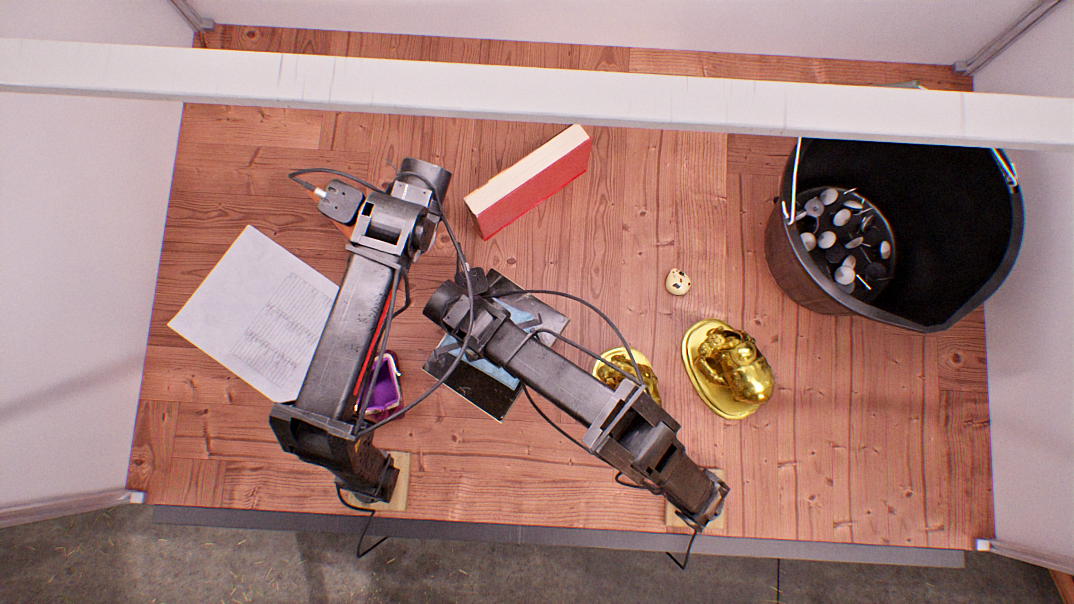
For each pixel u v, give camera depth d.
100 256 1.073
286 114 1.285
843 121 0.516
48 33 0.938
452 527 1.169
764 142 1.285
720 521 1.155
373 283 0.774
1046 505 1.060
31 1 0.905
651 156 1.278
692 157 1.279
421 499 1.174
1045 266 1.091
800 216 1.216
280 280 1.233
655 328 1.226
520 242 1.249
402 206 0.795
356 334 0.761
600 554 1.843
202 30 1.301
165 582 1.821
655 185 1.269
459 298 0.986
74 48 0.519
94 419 1.081
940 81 1.309
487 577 1.831
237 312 1.222
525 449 1.189
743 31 1.243
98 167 1.057
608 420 0.794
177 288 1.229
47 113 0.945
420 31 1.301
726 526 1.171
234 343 1.213
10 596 1.811
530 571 1.835
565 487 1.179
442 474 1.181
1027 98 0.520
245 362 1.208
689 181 1.271
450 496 1.175
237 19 1.295
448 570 1.833
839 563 1.846
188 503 1.169
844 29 1.219
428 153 1.275
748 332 1.226
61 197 0.981
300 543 1.840
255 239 1.244
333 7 1.240
